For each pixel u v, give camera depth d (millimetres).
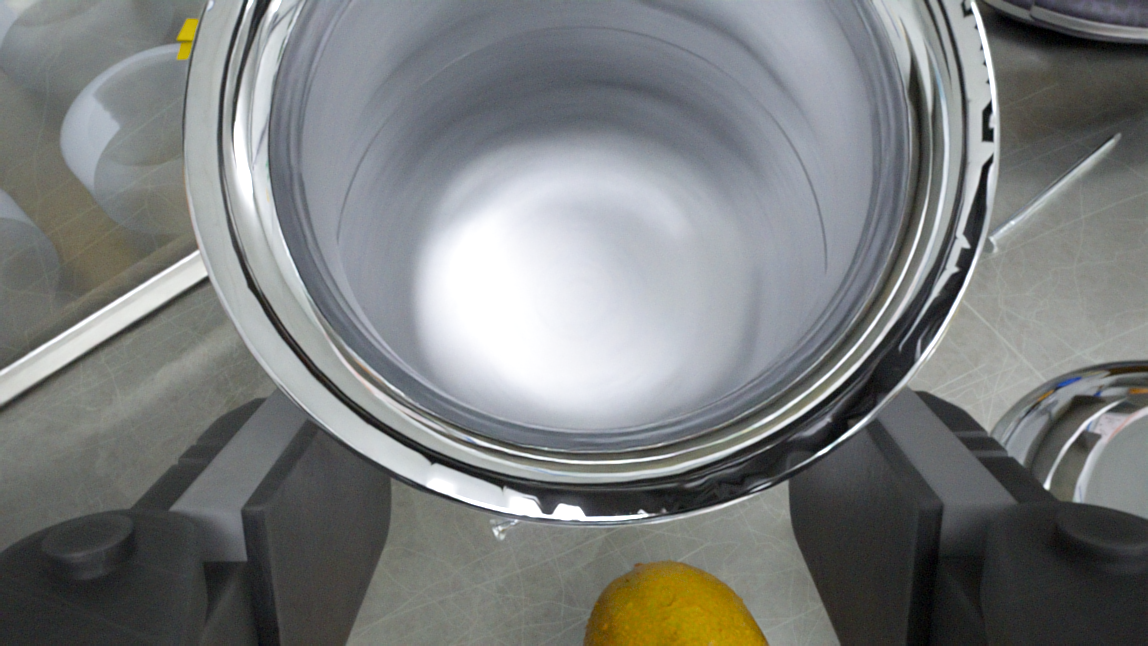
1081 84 322
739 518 249
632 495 70
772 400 73
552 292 160
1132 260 282
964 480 66
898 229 76
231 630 62
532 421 155
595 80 152
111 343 297
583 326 159
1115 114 313
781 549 243
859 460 76
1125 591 51
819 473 89
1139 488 156
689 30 128
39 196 330
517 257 160
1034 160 306
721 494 70
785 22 94
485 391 156
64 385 290
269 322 72
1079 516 55
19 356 267
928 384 265
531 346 158
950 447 71
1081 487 158
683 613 191
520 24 131
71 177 333
